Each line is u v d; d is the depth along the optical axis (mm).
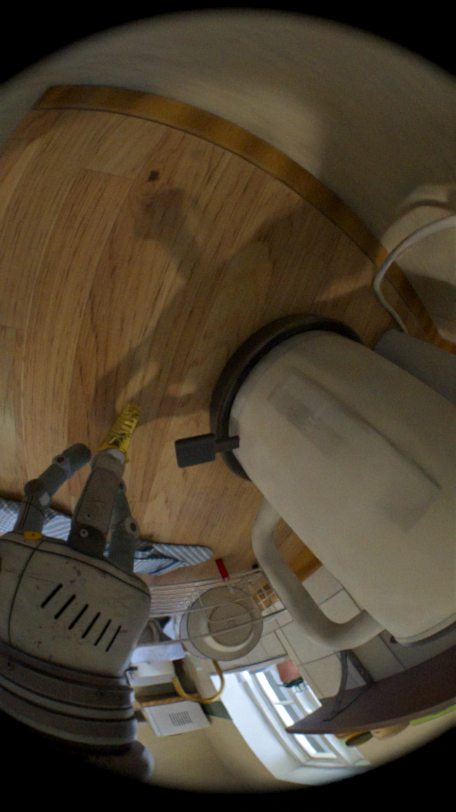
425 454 80
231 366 177
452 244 111
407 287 226
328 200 145
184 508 251
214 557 344
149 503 227
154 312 147
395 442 91
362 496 91
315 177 131
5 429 132
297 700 406
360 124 57
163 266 134
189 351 170
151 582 324
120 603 56
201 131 89
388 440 93
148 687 800
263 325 182
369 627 90
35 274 101
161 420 188
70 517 196
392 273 207
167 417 189
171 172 102
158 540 266
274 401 146
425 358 192
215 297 158
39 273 102
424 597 53
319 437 116
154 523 246
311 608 135
